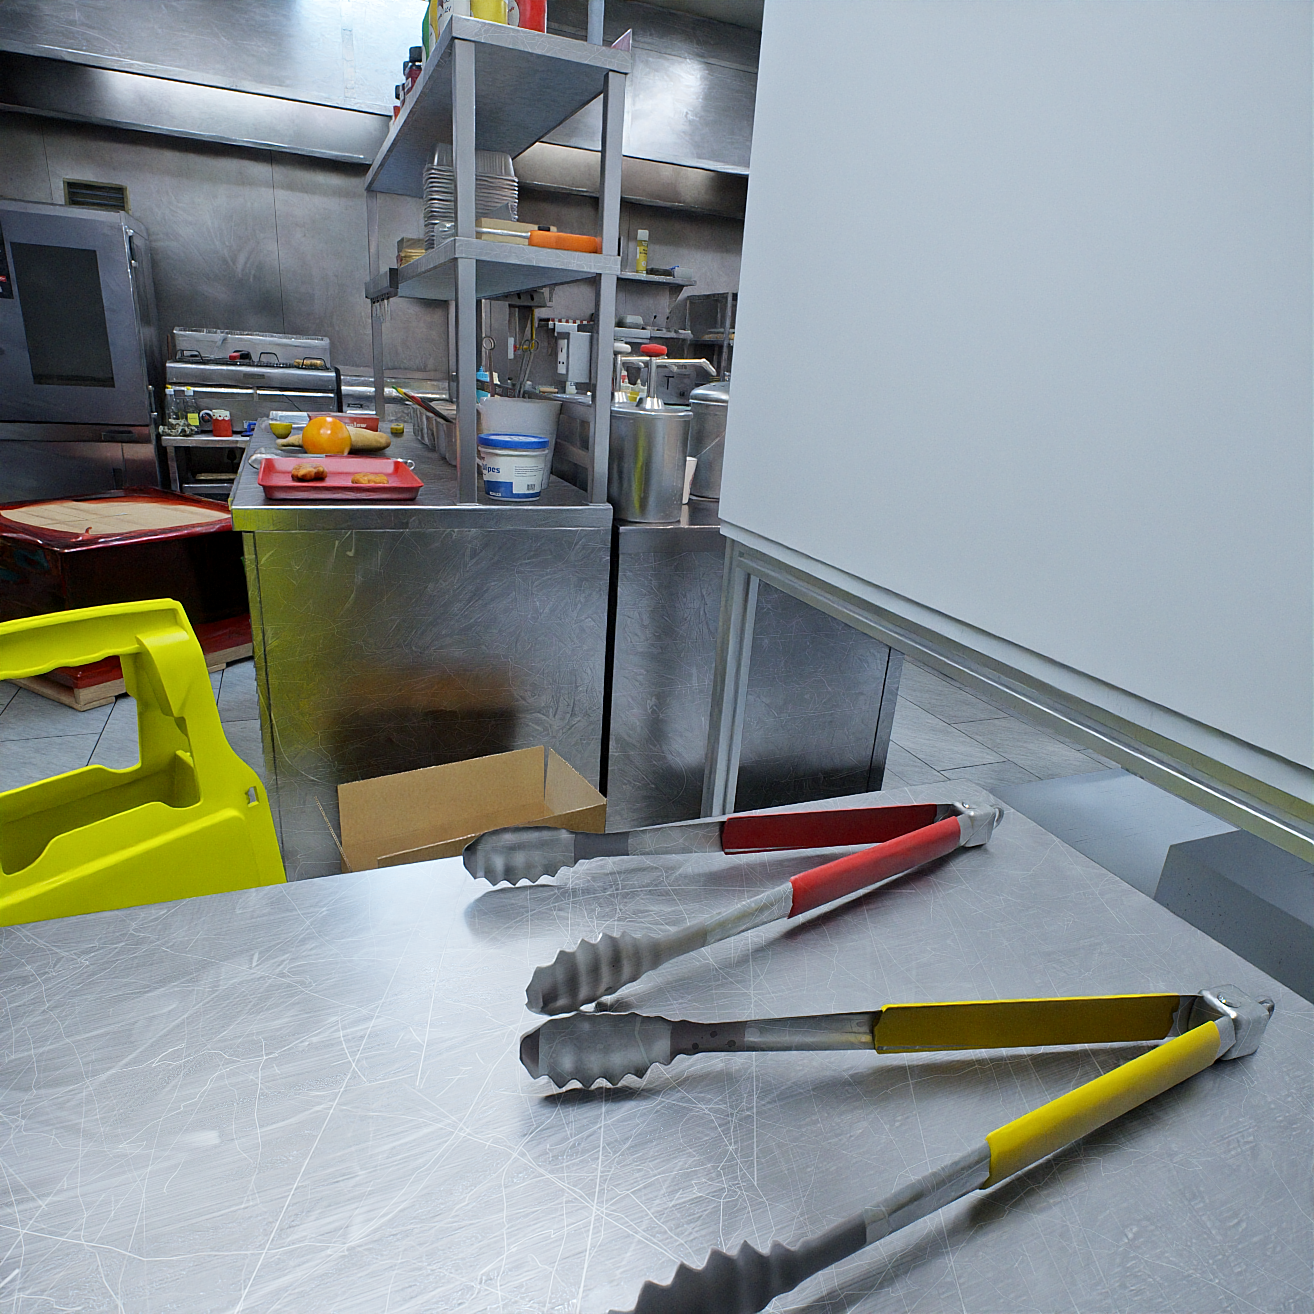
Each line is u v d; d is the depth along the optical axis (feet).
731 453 4.871
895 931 1.426
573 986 1.152
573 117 12.501
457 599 5.095
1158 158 2.408
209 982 1.208
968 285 3.106
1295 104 2.079
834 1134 1.038
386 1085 1.062
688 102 13.037
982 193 3.014
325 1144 0.979
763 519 4.589
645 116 12.870
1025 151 2.830
